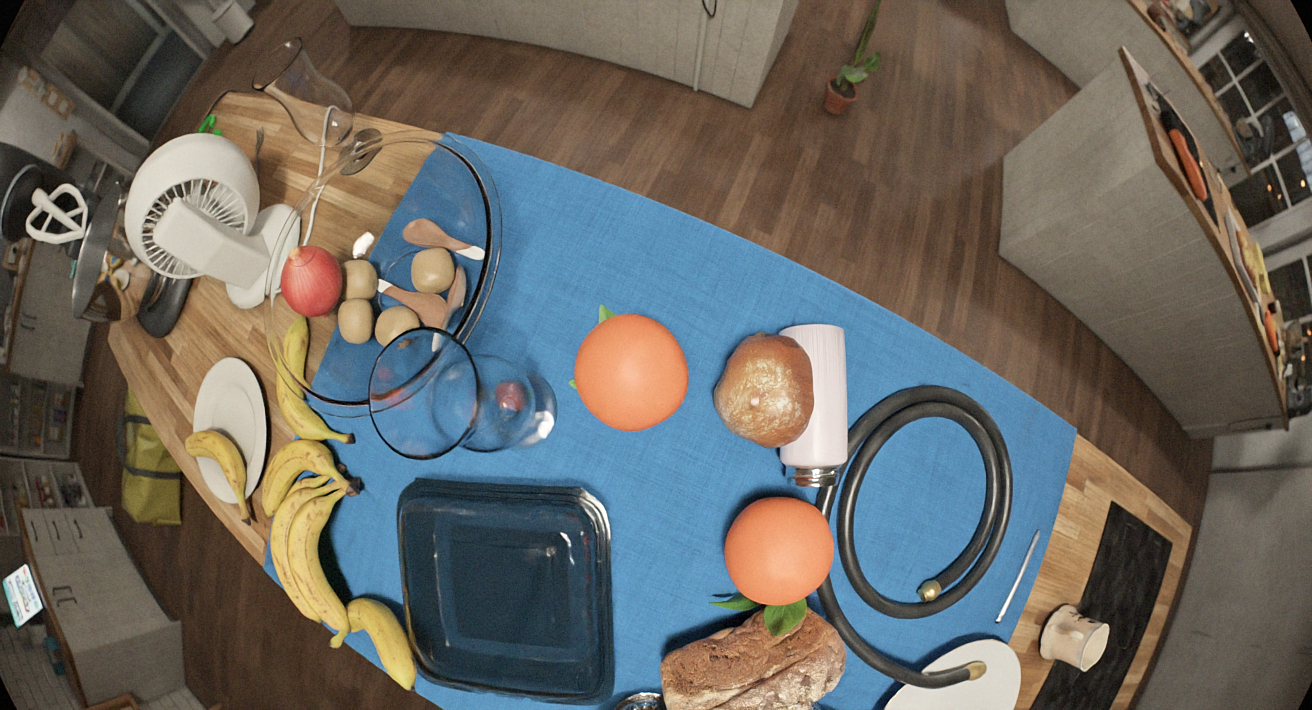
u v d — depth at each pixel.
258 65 1.627
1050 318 1.421
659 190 1.454
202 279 0.439
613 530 0.403
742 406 0.342
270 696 1.081
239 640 1.120
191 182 0.255
